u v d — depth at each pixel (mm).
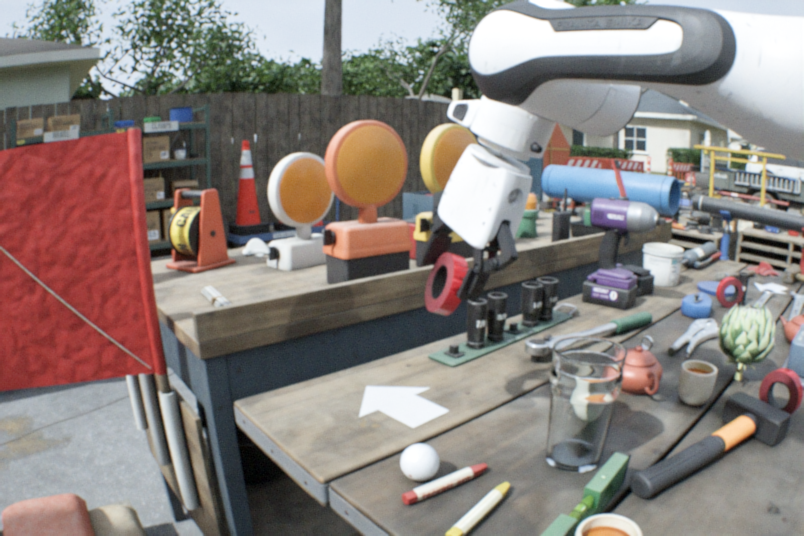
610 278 1177
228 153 5742
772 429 556
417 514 512
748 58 266
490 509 507
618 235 1166
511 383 816
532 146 553
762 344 702
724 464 542
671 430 641
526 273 1313
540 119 541
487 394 782
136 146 811
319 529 1166
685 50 287
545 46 381
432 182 1238
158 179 4707
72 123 4075
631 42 320
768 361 829
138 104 4952
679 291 1315
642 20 310
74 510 1075
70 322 842
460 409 738
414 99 7247
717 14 274
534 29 388
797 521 404
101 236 835
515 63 405
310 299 932
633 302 1194
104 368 884
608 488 503
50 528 982
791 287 1339
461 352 932
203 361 837
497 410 733
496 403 754
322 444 646
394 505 527
